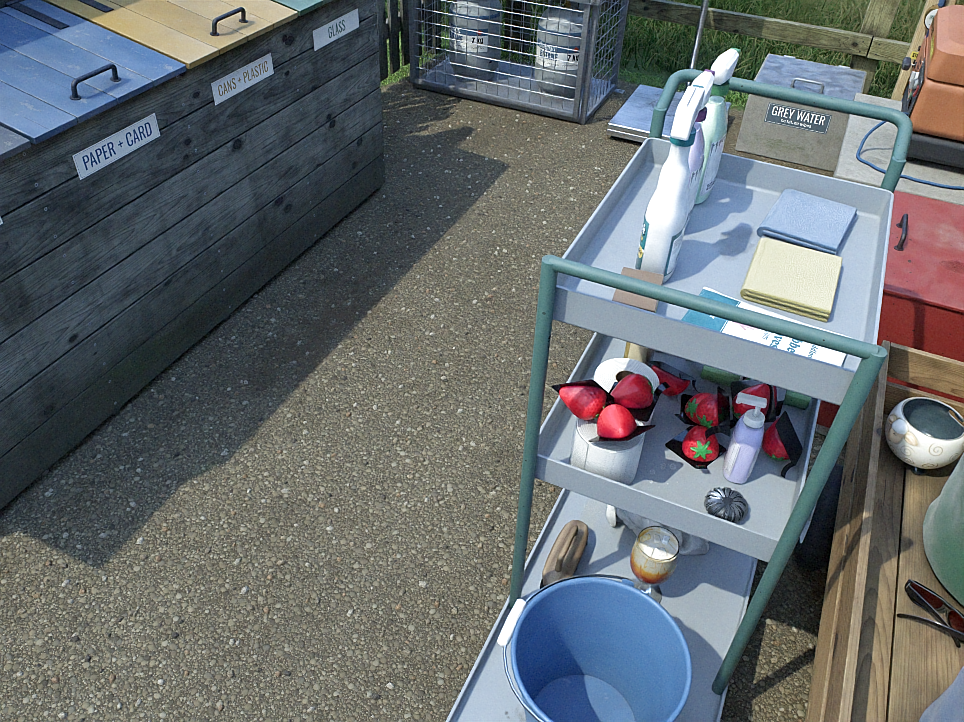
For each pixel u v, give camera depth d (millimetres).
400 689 1587
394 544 1853
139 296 2063
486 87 3723
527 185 3189
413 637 1675
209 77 2056
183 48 1970
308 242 2731
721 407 1374
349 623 1694
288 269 2687
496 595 1759
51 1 1999
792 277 1169
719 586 1631
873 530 1536
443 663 1633
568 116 3625
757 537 1200
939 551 1425
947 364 1652
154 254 2067
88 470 1989
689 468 1360
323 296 2577
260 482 1980
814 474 1053
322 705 1556
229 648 1640
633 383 1301
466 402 2224
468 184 3180
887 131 2663
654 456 1378
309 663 1622
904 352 1677
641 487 1324
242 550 1825
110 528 1857
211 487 1962
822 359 1046
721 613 1583
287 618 1698
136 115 1872
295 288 2606
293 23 2302
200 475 1990
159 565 1786
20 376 1790
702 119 1178
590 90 3602
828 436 1012
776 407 1459
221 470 2005
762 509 1297
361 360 2344
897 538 1523
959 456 1598
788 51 4290
